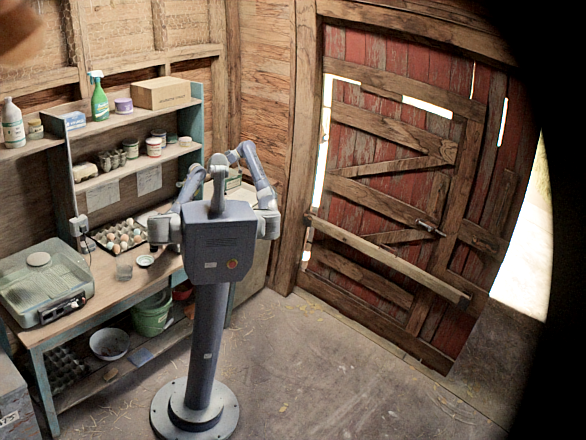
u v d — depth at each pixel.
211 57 2.768
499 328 2.134
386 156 2.081
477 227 1.594
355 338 2.581
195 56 2.585
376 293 2.441
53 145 2.041
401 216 2.089
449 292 1.810
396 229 2.169
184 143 2.554
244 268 1.715
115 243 2.528
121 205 2.727
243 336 2.850
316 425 2.099
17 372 1.956
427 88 1.642
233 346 2.790
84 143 2.397
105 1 2.204
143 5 2.336
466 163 1.565
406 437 1.795
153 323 2.638
